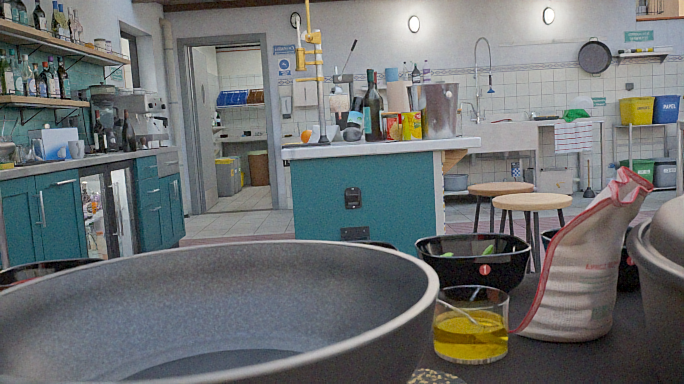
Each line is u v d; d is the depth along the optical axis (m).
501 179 7.228
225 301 0.529
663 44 7.048
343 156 2.226
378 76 7.085
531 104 7.123
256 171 10.387
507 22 7.020
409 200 2.245
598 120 6.450
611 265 0.616
